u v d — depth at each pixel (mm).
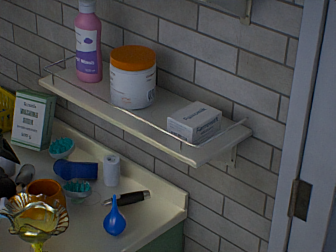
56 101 1998
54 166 1843
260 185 1553
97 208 1751
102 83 1662
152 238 1693
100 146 1905
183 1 1499
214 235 1734
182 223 1796
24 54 2020
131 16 1634
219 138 1466
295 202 1501
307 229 1516
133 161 1851
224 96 1523
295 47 1340
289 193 1495
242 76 1464
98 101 1587
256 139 1506
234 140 1462
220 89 1524
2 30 2053
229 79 1493
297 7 1302
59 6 1814
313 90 1365
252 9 1377
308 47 1314
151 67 1527
